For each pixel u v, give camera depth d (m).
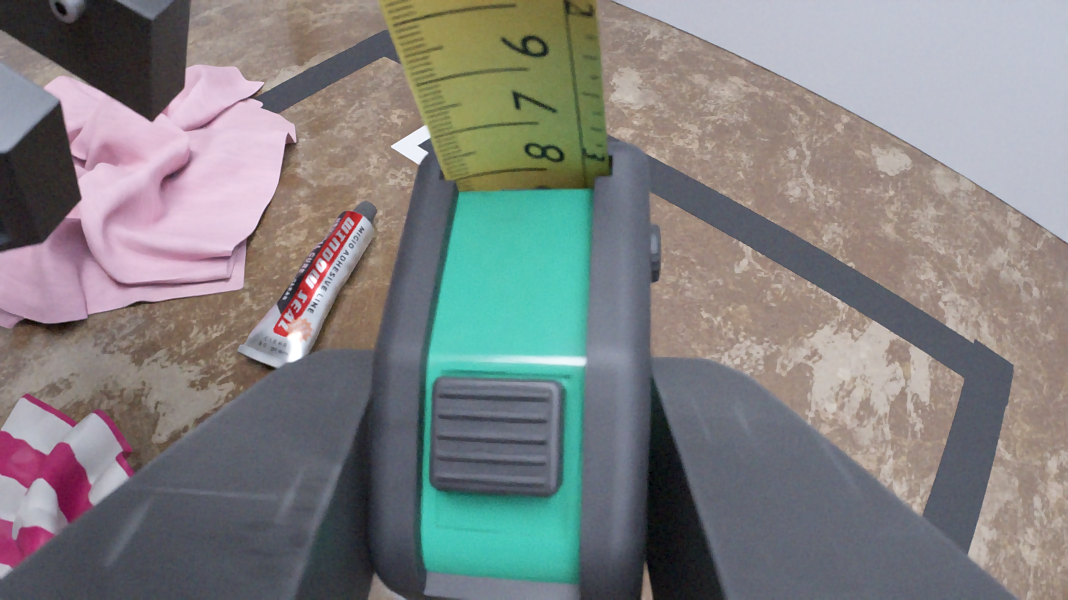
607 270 0.083
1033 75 0.381
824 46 0.487
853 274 0.381
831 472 0.071
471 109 0.086
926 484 0.291
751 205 0.413
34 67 0.476
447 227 0.091
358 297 0.339
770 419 0.082
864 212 0.422
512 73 0.080
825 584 0.055
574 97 0.082
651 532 0.087
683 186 0.419
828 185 0.437
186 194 0.375
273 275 0.344
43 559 0.051
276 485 0.066
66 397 0.281
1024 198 0.440
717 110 0.483
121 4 0.078
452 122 0.087
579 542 0.077
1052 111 0.385
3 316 0.295
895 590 0.053
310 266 0.324
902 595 0.053
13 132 0.063
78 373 0.291
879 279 0.381
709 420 0.081
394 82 0.471
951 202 0.443
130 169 0.372
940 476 0.293
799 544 0.060
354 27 0.524
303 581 0.055
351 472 0.074
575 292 0.085
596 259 0.084
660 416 0.085
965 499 0.285
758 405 0.085
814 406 0.317
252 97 0.450
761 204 0.415
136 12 0.078
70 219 0.303
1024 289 0.390
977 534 0.273
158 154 0.367
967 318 0.367
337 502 0.068
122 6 0.078
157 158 0.339
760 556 0.059
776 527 0.063
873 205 0.428
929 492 0.288
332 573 0.065
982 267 0.400
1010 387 0.333
